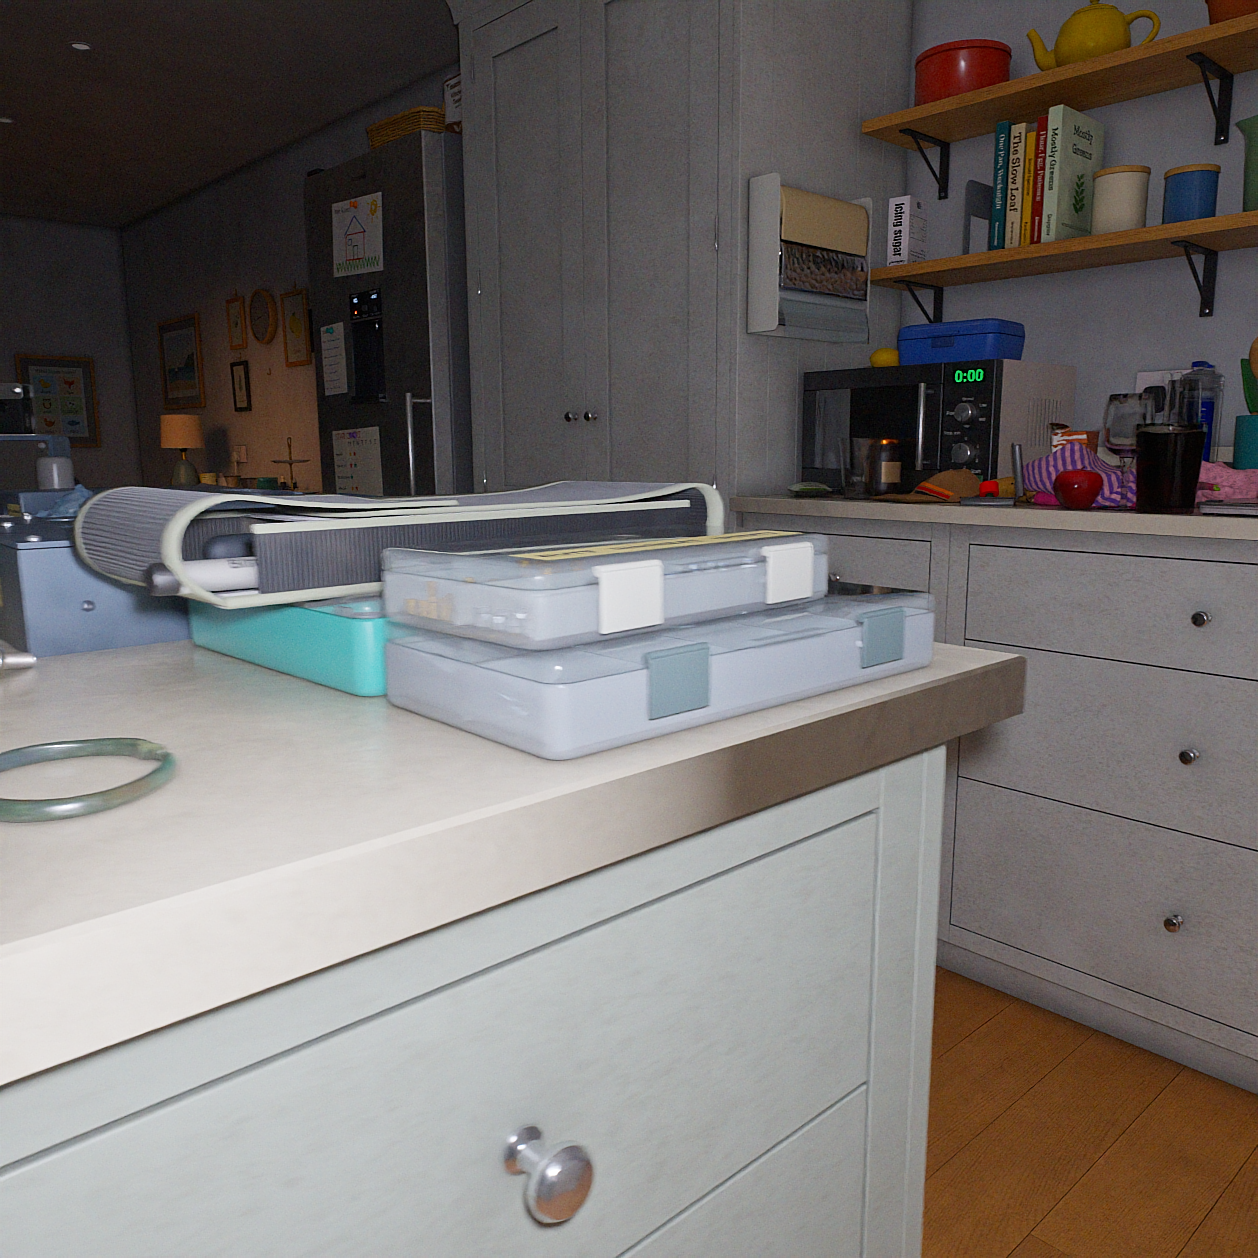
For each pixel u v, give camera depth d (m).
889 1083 0.539
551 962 0.366
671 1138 0.423
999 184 2.111
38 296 6.254
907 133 2.303
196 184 5.437
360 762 0.348
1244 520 1.480
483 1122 0.354
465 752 0.359
